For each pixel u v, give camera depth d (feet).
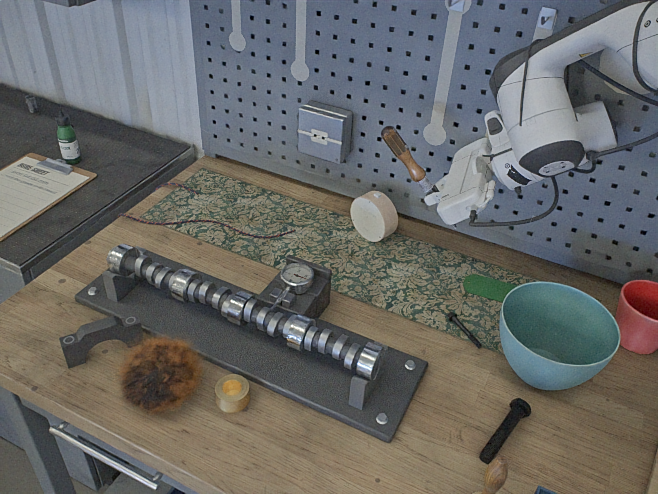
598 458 3.005
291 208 4.523
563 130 2.764
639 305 3.673
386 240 4.280
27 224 4.218
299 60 4.125
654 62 2.249
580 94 3.424
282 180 4.819
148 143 5.161
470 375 3.373
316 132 4.171
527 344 3.517
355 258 4.108
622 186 3.600
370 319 3.671
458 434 3.071
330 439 3.011
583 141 2.848
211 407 3.122
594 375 3.094
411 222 4.467
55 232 4.165
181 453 2.910
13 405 3.717
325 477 2.851
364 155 4.308
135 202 4.714
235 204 4.526
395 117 4.032
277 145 4.616
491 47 3.505
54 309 3.602
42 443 4.011
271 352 3.360
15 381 3.187
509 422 3.053
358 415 3.067
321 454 2.944
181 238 4.184
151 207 4.443
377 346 3.054
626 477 2.931
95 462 5.352
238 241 4.186
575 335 3.432
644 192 3.560
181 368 3.009
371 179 4.394
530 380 3.179
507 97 2.890
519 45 3.429
